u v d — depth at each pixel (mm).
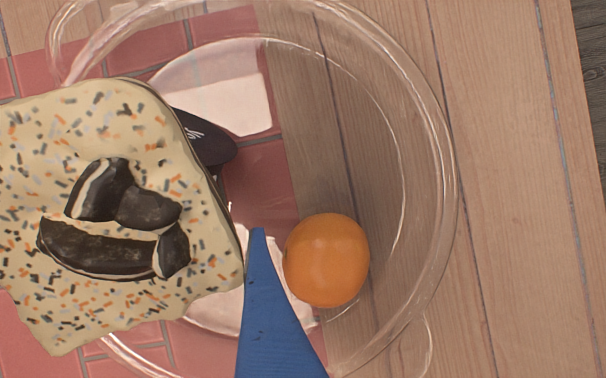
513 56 344
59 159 141
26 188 143
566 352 358
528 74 344
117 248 147
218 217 153
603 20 1043
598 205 348
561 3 339
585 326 355
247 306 136
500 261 356
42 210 150
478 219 355
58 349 169
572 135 345
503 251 355
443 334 363
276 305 137
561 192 349
